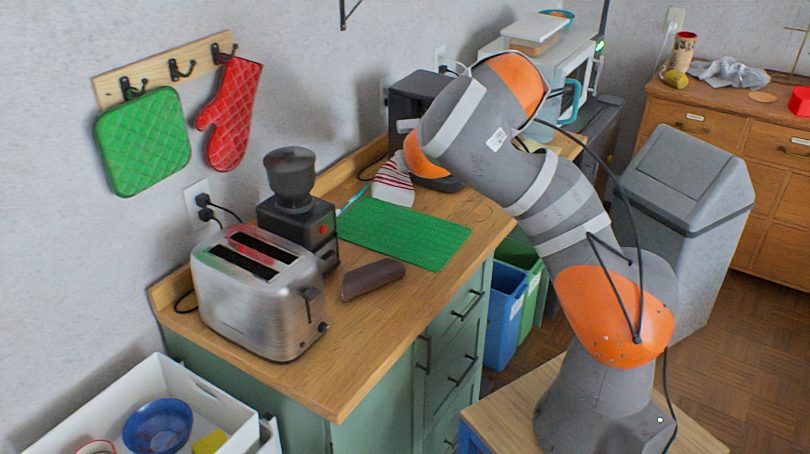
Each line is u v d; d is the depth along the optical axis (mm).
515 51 1039
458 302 1618
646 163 2259
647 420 1132
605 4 2539
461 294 1618
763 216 2545
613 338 980
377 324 1347
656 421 1131
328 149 1780
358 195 1753
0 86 984
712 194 2077
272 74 1492
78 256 1200
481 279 1718
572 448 1196
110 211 1229
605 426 1150
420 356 1488
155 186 1303
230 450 1187
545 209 995
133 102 1150
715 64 2585
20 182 1059
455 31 2200
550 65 2078
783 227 2522
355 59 1753
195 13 1251
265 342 1218
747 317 2662
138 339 1398
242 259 1248
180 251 1421
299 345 1241
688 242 2130
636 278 994
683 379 2381
